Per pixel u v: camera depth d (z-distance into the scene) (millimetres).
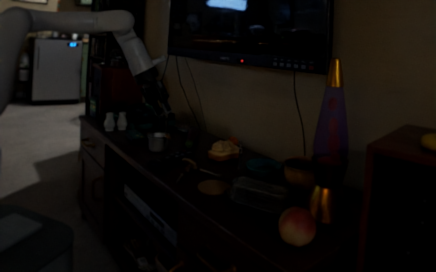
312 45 1023
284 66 1104
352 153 1016
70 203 1716
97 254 1305
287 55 1098
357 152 1003
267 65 1164
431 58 861
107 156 1307
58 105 4123
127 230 1334
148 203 1123
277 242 648
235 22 1316
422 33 886
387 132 936
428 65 866
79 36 4635
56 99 4085
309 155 1142
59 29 951
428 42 871
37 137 2777
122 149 1172
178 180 923
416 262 524
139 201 1152
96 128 1410
